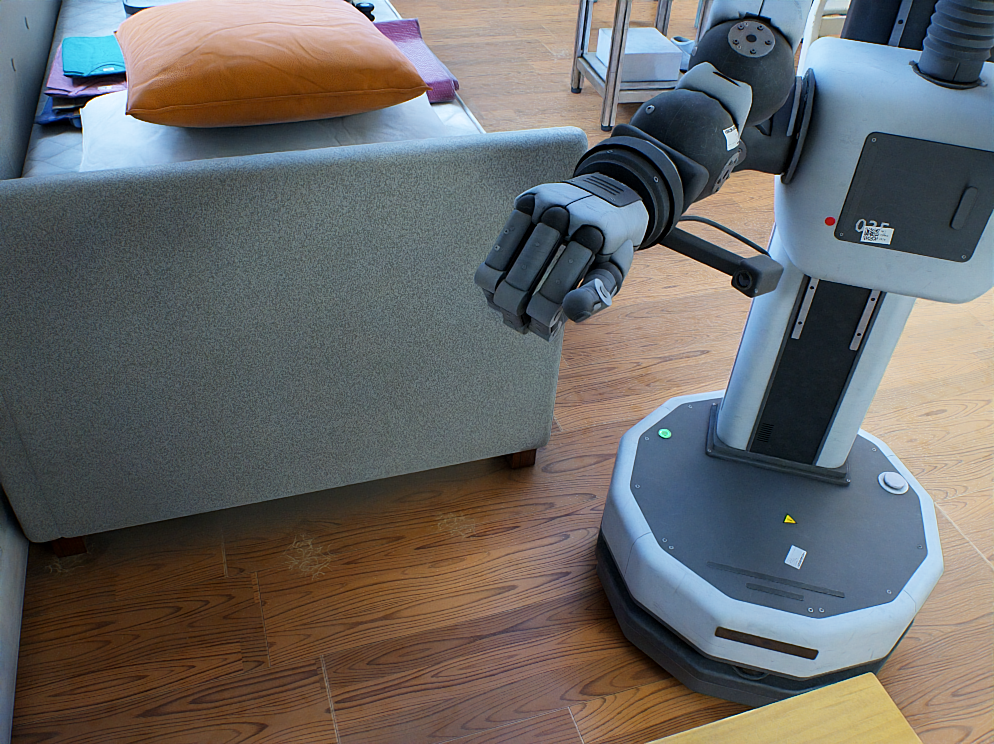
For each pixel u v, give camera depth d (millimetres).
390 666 1343
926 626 1448
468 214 1269
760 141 890
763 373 1281
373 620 1406
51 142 1519
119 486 1386
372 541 1533
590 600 1459
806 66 935
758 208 2581
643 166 459
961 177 849
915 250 909
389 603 1433
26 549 1465
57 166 1450
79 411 1271
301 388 1377
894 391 1938
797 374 1266
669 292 2201
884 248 918
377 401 1445
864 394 1259
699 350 2018
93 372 1237
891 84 847
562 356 1973
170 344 1249
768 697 1245
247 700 1285
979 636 1437
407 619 1411
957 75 836
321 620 1401
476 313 1392
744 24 526
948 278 919
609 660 1371
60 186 1062
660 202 463
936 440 1817
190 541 1509
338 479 1533
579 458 1721
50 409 1253
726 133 505
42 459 1304
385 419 1477
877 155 859
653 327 2079
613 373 1935
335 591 1446
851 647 1176
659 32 3041
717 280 2257
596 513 1611
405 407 1473
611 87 2848
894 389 1944
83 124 1432
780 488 1346
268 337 1295
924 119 835
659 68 2912
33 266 1108
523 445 1630
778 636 1158
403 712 1284
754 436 1358
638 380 1921
